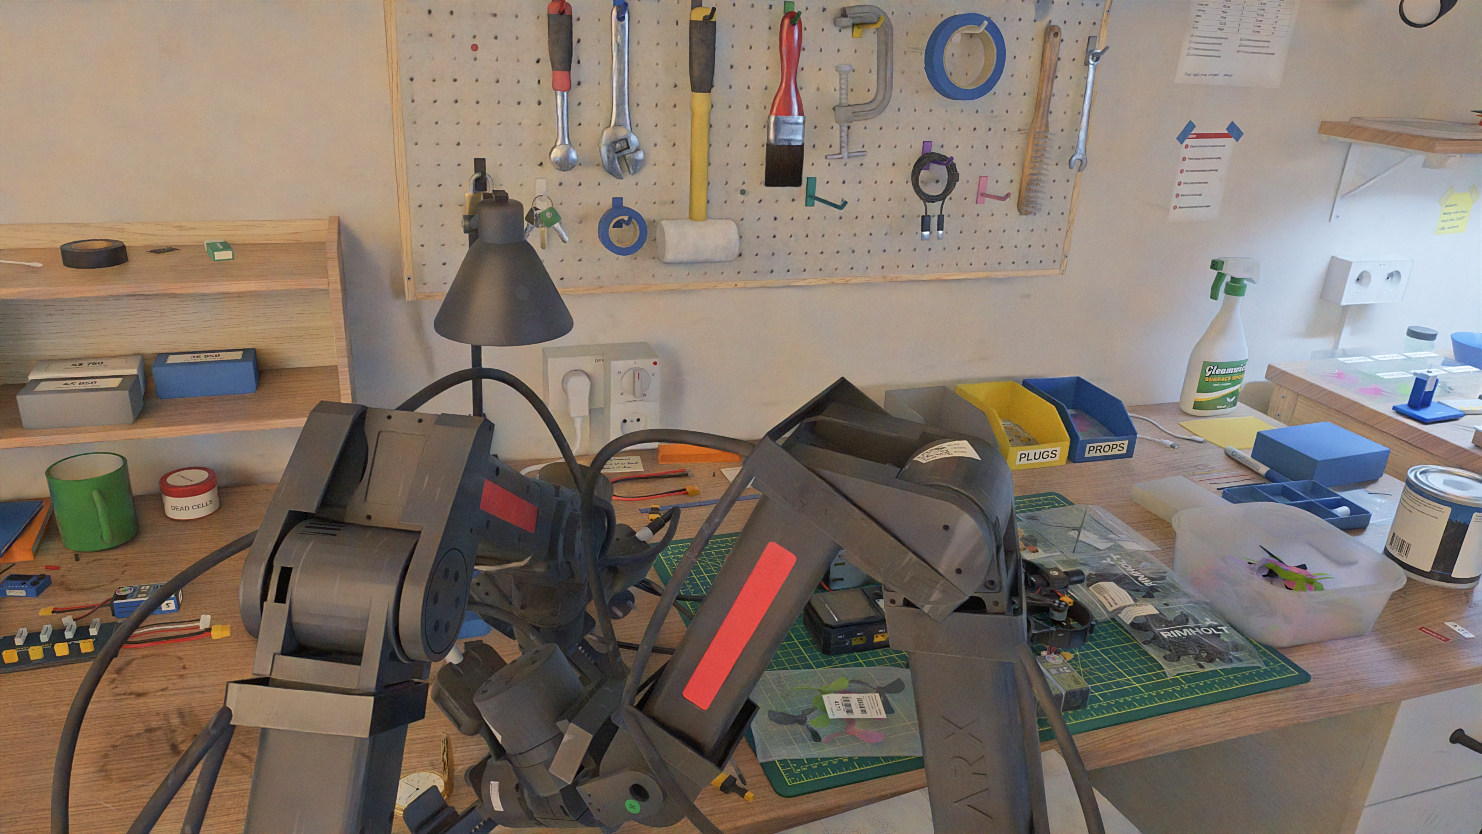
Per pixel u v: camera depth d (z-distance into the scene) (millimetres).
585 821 657
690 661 584
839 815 827
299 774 452
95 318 1230
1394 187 1852
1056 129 1557
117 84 1170
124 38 1156
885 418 561
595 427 1507
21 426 1118
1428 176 1869
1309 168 1773
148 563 1176
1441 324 2025
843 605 1098
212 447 1353
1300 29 1661
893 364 1647
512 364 1443
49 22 1128
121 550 1199
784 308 1548
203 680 990
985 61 1450
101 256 1116
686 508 1369
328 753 452
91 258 1111
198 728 928
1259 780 1374
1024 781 560
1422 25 1570
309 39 1215
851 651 1079
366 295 1344
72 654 1006
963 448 530
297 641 468
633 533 901
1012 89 1508
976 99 1495
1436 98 1806
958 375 1696
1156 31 1577
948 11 1432
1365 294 1865
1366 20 1696
